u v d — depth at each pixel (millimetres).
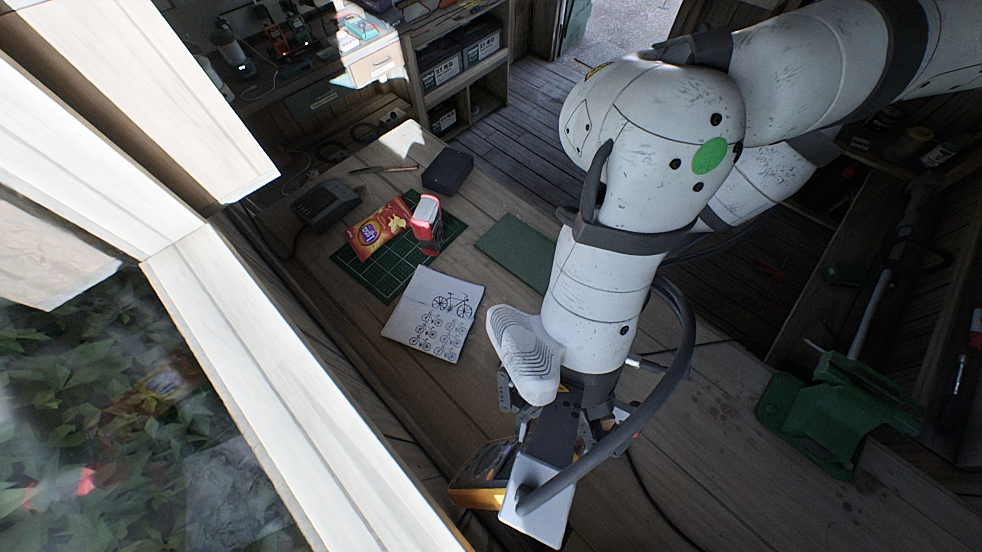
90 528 622
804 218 2050
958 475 740
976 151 1548
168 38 385
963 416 758
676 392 723
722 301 1790
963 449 745
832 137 318
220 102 454
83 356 900
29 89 306
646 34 3098
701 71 154
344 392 374
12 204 1204
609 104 177
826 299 1252
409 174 1048
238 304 418
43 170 341
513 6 2531
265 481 1096
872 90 191
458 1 1982
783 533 604
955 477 742
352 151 1872
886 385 607
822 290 1271
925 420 781
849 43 177
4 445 680
